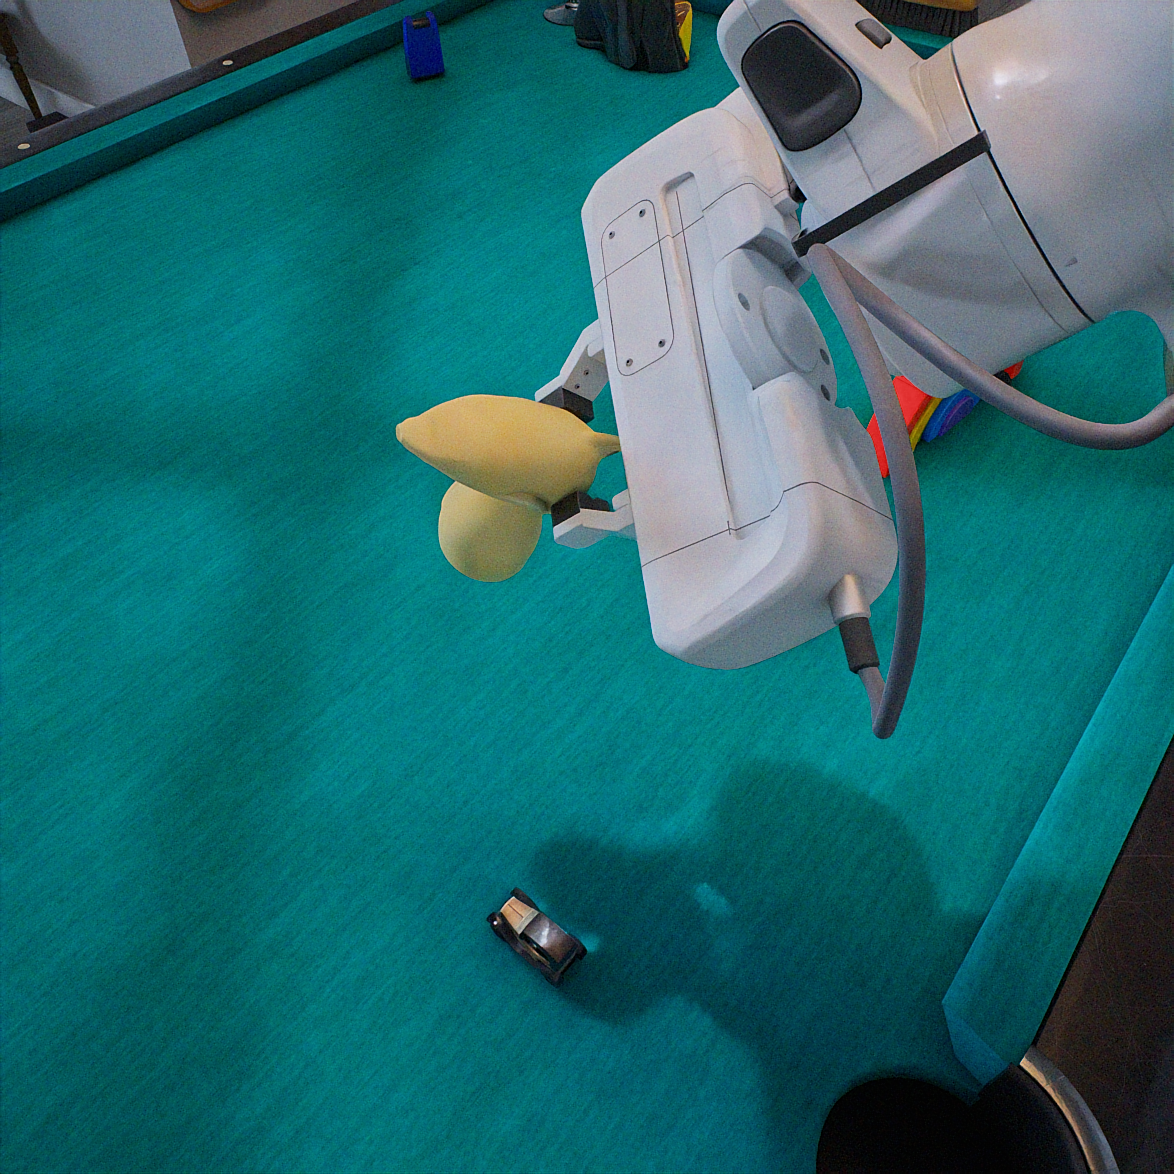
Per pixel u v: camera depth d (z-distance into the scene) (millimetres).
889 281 253
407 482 775
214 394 855
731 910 541
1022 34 233
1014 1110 458
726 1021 502
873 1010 504
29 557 730
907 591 209
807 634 304
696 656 302
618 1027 502
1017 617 672
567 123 1192
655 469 321
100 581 712
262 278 977
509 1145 467
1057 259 237
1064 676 639
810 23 240
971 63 237
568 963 513
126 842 575
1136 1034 457
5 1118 480
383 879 557
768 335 303
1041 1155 447
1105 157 223
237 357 890
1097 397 827
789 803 583
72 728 629
